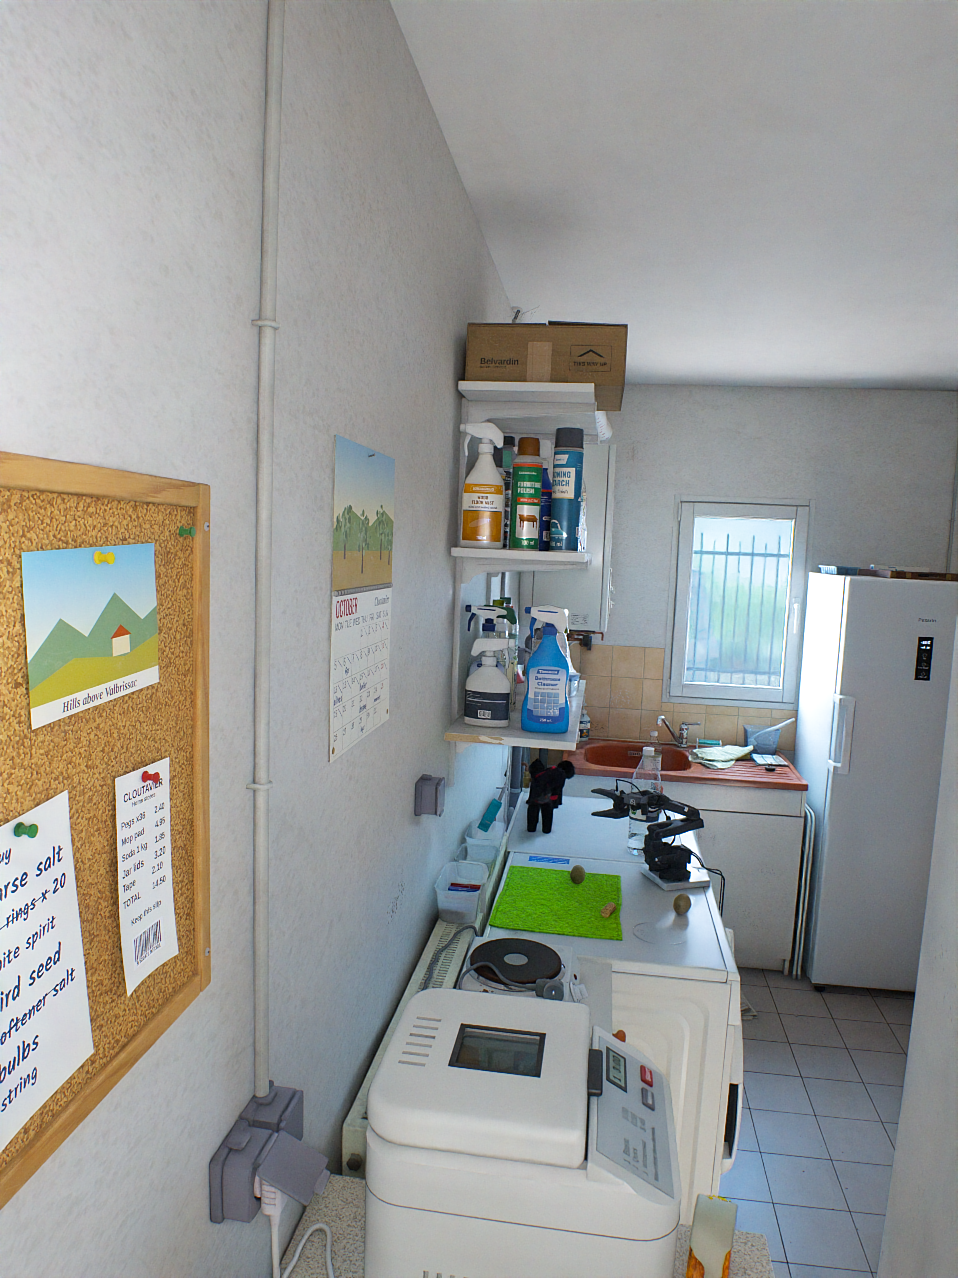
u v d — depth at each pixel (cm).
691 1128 183.4
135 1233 65.8
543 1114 83.2
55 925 52.5
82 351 54.1
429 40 126.3
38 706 50.0
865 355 312.1
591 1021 156.8
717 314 268.8
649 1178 82.8
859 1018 315.8
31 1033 50.3
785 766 365.1
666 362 340.9
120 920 59.4
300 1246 100.8
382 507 128.1
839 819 325.5
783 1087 272.6
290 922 98.8
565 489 178.0
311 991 107.6
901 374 340.2
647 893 218.3
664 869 225.6
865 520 378.4
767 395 379.2
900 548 377.4
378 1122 83.9
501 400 188.8
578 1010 102.9
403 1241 84.2
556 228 201.9
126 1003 61.7
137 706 61.5
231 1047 83.4
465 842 234.6
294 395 91.2
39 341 49.8
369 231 114.5
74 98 51.1
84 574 54.0
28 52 46.7
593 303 263.2
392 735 143.9
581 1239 81.3
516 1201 81.8
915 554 376.6
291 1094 89.8
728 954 186.0
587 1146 85.2
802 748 374.2
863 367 331.7
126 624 59.1
